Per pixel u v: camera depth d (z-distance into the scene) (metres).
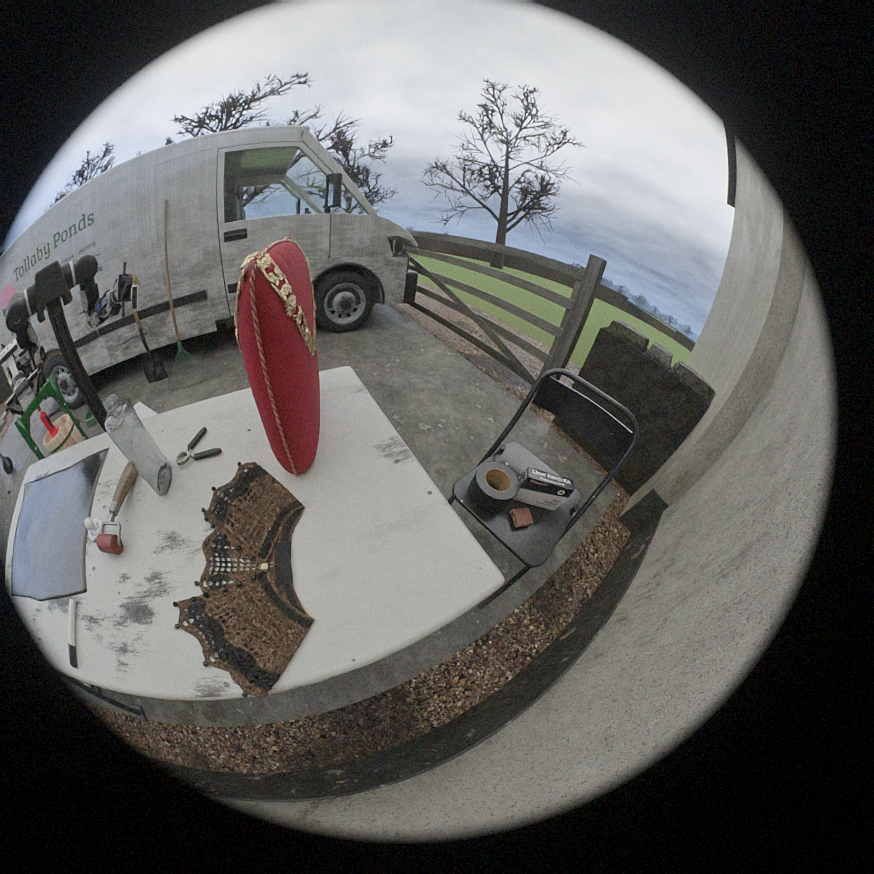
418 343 2.533
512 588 0.855
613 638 0.379
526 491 0.665
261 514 0.316
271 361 0.243
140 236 0.927
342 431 0.472
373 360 2.168
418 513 0.358
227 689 0.123
